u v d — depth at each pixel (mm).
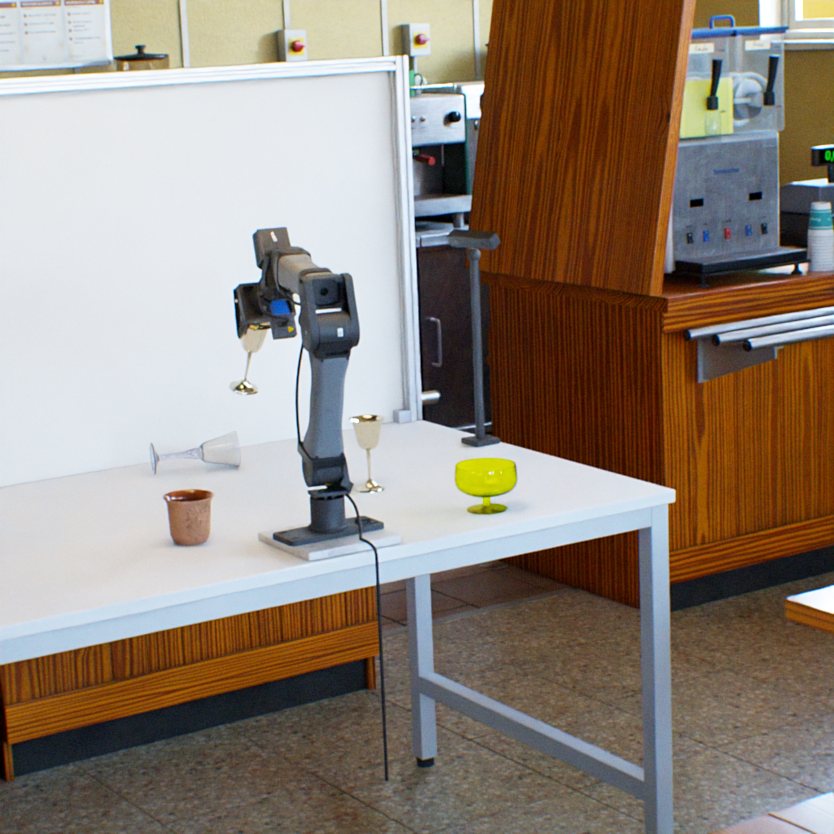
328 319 3411
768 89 5758
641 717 4959
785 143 7662
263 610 4998
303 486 3994
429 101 7268
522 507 3759
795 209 6486
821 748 4710
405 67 4420
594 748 4153
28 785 4687
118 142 4124
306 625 5073
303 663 5069
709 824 4308
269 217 4331
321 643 5090
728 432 5756
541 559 6188
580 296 5845
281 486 4002
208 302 4283
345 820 4411
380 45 7743
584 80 5750
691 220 5766
